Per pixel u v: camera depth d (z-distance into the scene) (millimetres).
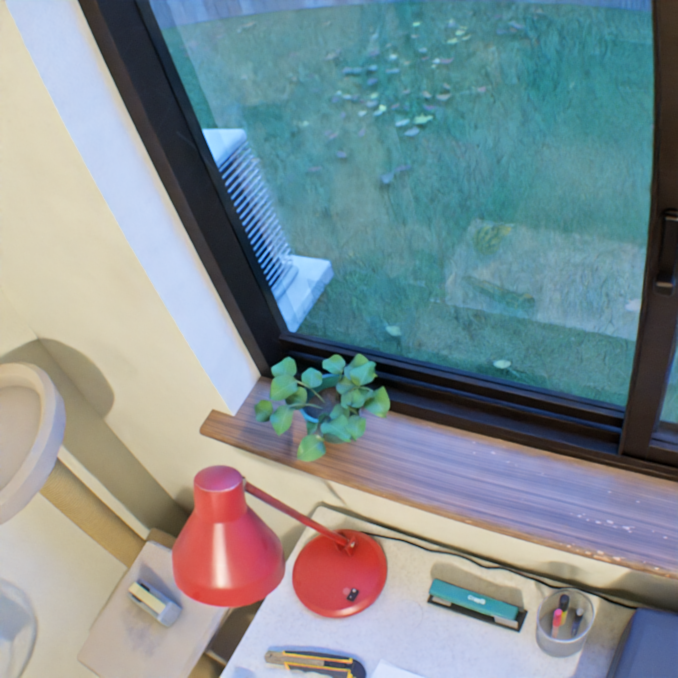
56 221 804
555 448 827
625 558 710
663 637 668
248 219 2281
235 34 5276
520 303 2337
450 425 904
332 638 942
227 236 869
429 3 4715
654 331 600
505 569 948
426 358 2204
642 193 2585
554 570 925
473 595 896
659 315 581
